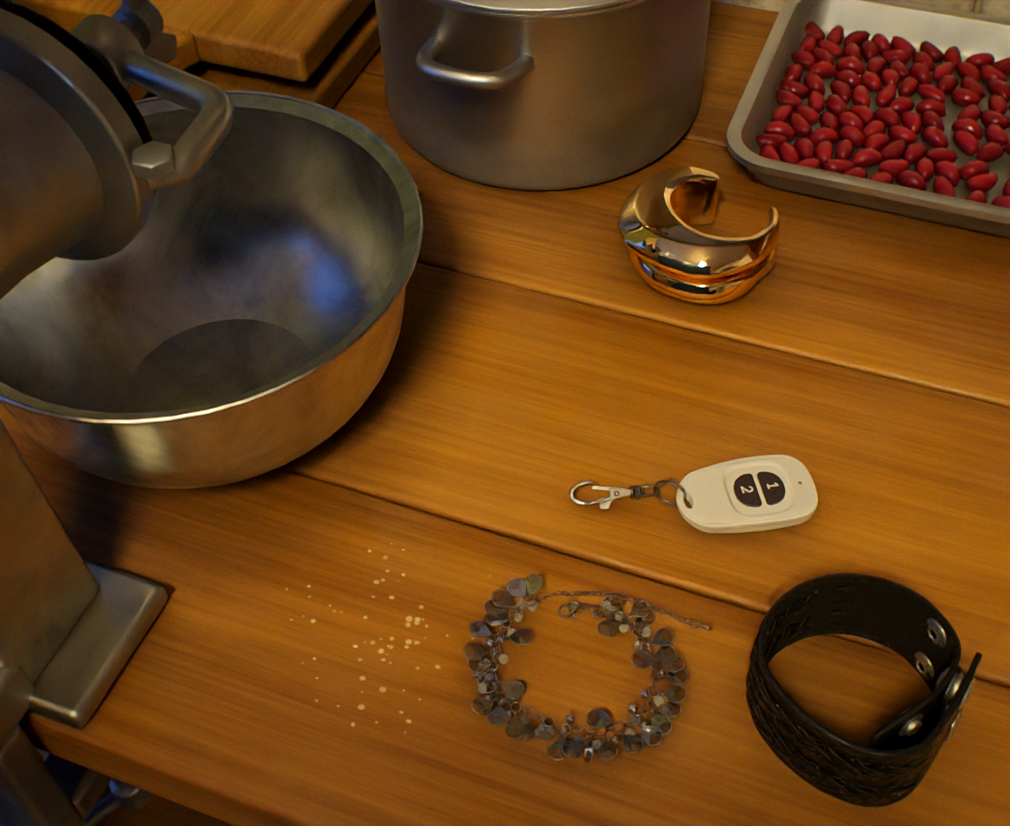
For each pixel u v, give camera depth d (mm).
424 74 597
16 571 444
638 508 532
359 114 723
